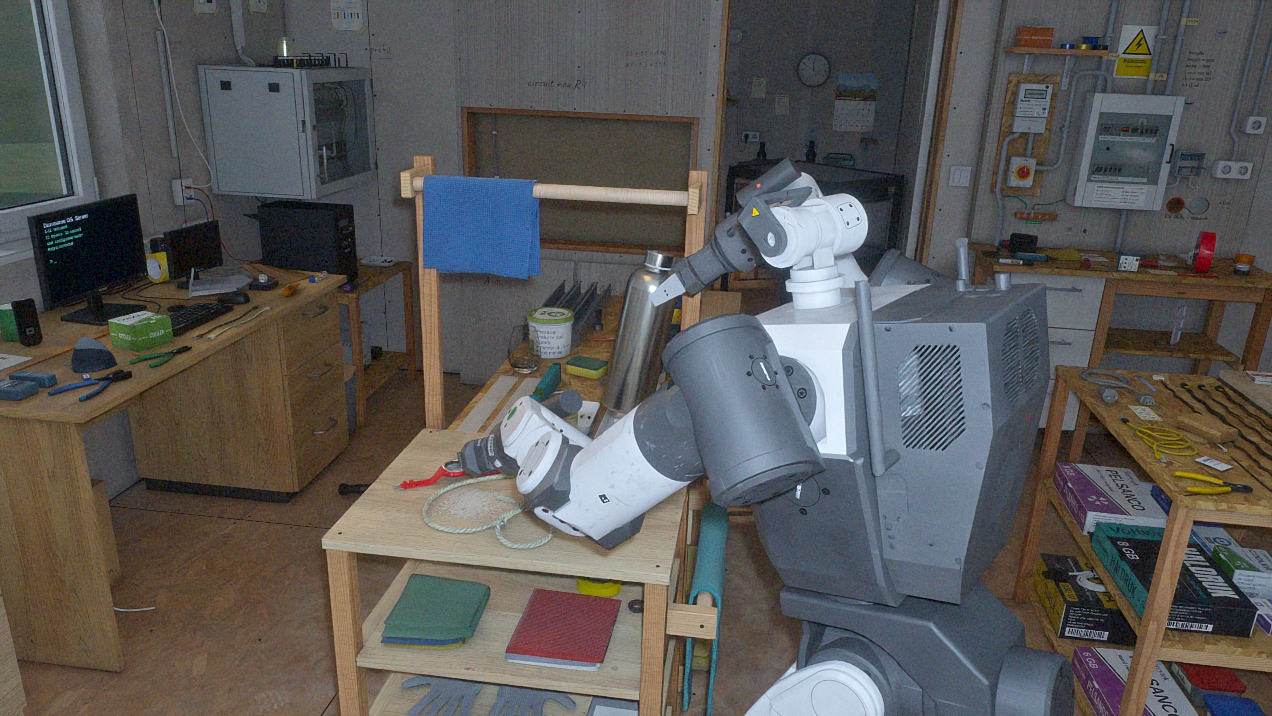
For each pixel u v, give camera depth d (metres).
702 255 1.359
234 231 3.857
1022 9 3.622
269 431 3.160
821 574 0.937
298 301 3.060
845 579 0.922
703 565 1.500
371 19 4.076
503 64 4.061
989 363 0.782
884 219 8.059
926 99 4.020
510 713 1.599
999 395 0.805
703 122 4.025
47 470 2.183
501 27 4.011
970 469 0.813
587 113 4.093
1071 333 3.595
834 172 4.489
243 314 2.866
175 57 3.387
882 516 0.875
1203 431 2.108
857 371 0.838
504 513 1.450
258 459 3.203
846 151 6.862
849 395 0.833
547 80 4.058
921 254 4.114
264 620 2.599
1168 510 2.393
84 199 3.124
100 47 3.047
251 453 3.199
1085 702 2.240
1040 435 4.098
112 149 3.159
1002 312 0.811
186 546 2.958
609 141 4.243
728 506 0.812
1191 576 2.042
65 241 2.630
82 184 3.109
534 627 1.544
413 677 1.683
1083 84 3.679
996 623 0.964
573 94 4.062
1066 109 3.718
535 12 3.971
